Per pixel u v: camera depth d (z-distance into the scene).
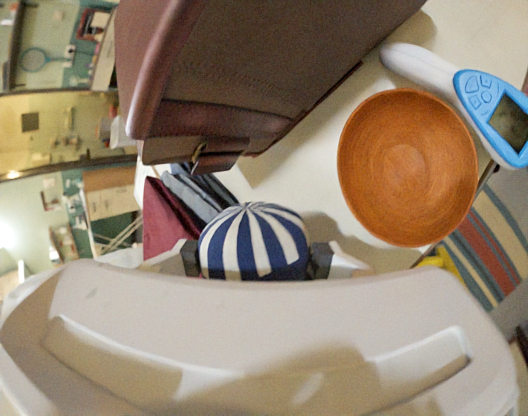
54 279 0.050
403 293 0.054
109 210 1.823
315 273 0.106
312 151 0.204
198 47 0.069
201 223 0.262
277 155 0.232
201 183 0.290
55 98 1.946
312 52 0.102
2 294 0.816
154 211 0.273
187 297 0.060
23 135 1.724
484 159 0.084
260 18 0.065
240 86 0.109
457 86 0.057
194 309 0.055
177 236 0.217
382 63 0.119
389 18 0.078
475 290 0.444
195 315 0.053
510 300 0.279
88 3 0.498
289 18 0.069
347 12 0.070
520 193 0.263
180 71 0.077
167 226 0.236
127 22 0.091
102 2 0.533
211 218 0.244
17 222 1.086
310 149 0.205
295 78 0.124
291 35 0.082
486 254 0.412
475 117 0.054
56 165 1.344
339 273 0.097
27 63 0.479
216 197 0.279
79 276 0.059
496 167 0.121
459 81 0.054
